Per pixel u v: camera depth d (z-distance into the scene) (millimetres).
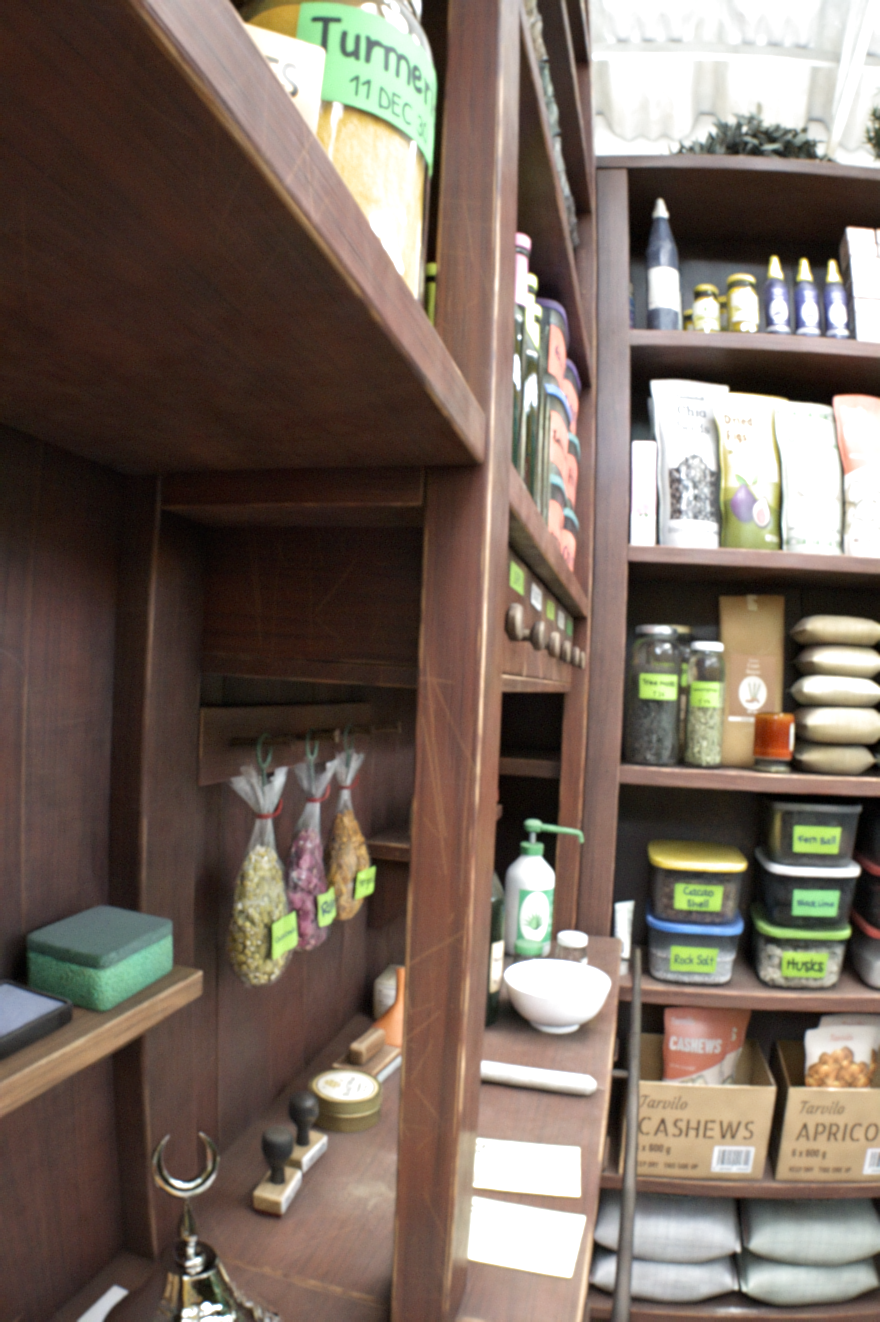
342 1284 586
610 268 1689
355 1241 647
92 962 455
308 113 262
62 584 535
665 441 1703
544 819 1984
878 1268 1586
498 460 557
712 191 1722
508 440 595
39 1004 427
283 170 222
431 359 392
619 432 1673
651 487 1673
